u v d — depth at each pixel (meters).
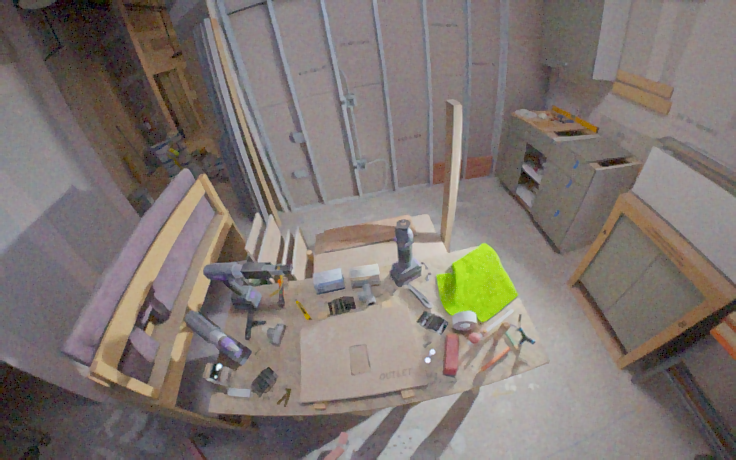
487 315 0.803
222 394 0.716
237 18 1.566
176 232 1.075
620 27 0.969
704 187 0.566
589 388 1.011
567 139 1.554
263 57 1.822
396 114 2.300
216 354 1.269
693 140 0.789
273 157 2.378
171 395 0.734
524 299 1.595
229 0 1.453
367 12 1.666
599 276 1.269
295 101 2.042
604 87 1.370
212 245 1.318
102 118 3.929
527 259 1.845
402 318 0.833
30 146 1.039
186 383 1.131
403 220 0.803
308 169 2.611
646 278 0.890
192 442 1.014
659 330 0.782
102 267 1.677
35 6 1.318
